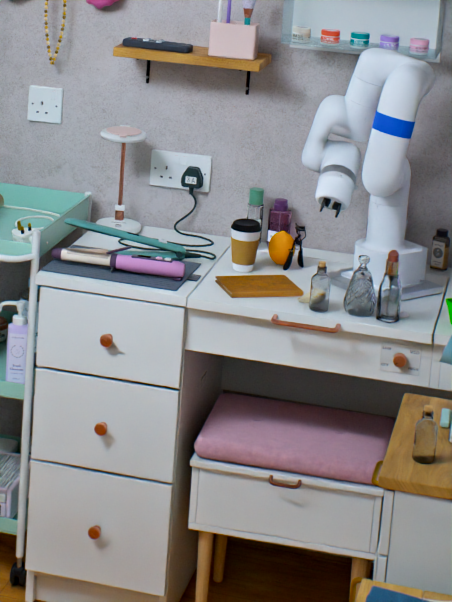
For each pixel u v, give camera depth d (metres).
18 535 3.481
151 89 3.674
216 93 3.632
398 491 2.685
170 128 3.677
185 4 3.617
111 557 3.346
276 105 3.598
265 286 3.266
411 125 3.149
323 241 3.621
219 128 3.644
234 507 3.284
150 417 3.267
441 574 2.689
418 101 3.143
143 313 3.232
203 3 3.605
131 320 3.242
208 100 3.640
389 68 3.243
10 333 3.463
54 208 3.740
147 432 3.274
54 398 3.320
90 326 3.270
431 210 3.541
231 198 3.665
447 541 2.676
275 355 3.189
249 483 3.267
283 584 3.599
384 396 3.581
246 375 3.664
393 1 3.482
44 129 3.764
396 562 2.707
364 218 3.586
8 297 3.864
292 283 3.298
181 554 3.448
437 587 2.695
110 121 3.715
